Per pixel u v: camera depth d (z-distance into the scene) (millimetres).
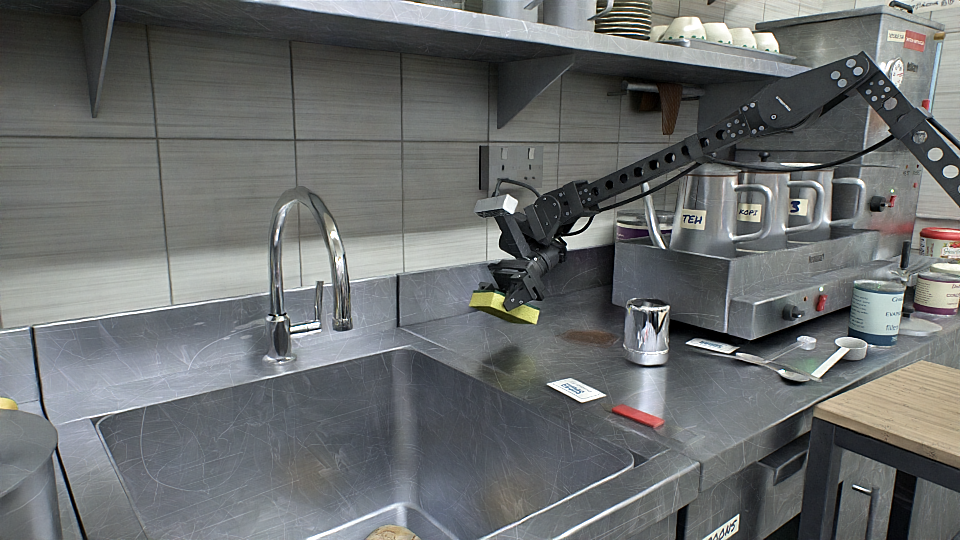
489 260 1311
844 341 1063
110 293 887
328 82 1033
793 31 1572
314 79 1017
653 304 993
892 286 1108
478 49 1050
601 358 1027
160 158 898
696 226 1178
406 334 1140
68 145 829
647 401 861
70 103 823
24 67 788
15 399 827
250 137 970
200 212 943
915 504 1024
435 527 1044
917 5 1807
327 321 1091
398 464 1095
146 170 889
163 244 918
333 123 1050
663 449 728
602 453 755
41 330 835
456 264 1260
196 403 870
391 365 1061
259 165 985
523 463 869
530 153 1290
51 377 851
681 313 1161
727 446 738
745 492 824
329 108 1041
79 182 843
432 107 1164
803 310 1166
